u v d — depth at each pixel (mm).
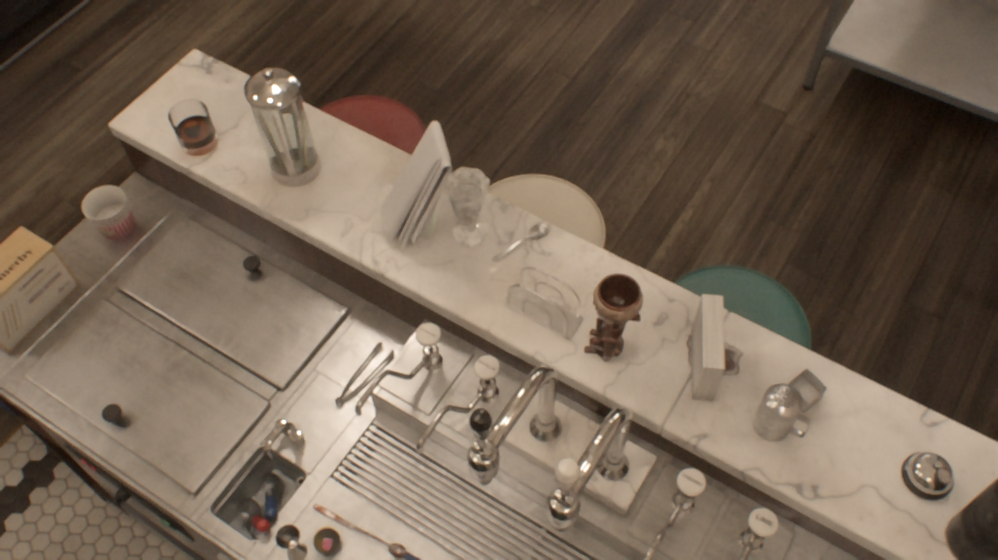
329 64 3692
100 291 2049
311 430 1857
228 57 3727
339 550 1724
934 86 3243
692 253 3158
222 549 1730
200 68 2195
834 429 1661
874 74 3338
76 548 2651
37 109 3594
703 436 1660
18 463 2796
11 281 1888
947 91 3229
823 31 3324
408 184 1843
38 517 2703
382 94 3596
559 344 1768
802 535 1654
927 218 3216
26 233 1953
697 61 3656
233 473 1811
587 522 1685
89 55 3751
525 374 1842
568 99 3560
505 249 1891
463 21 3811
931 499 1579
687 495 1590
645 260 3147
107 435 1851
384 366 1932
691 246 3174
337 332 1979
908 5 3471
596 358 1750
